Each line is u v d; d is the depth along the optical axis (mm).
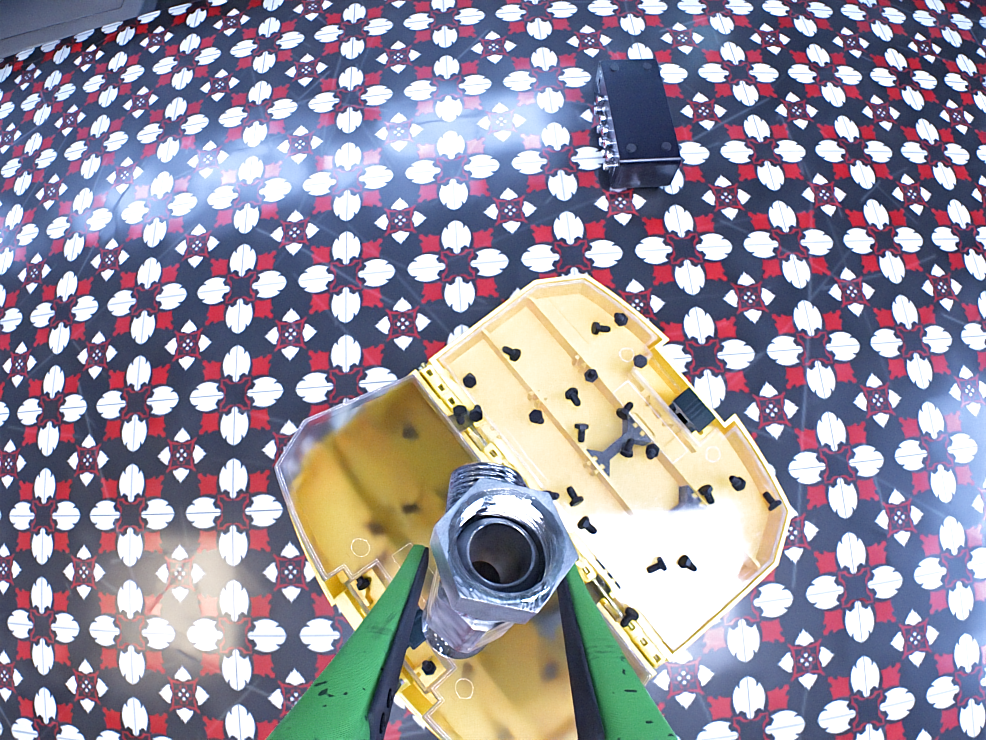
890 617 388
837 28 527
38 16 728
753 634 392
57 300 488
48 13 727
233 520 430
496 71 524
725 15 533
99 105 546
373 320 465
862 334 443
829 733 370
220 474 439
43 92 560
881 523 406
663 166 446
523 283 467
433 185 494
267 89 533
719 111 502
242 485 436
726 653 390
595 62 522
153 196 509
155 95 543
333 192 498
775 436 427
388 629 106
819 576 399
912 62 514
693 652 391
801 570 401
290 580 417
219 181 508
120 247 497
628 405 404
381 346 459
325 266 480
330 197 496
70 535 432
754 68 514
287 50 546
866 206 472
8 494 443
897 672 377
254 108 528
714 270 463
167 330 473
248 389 456
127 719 393
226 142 519
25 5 739
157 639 409
